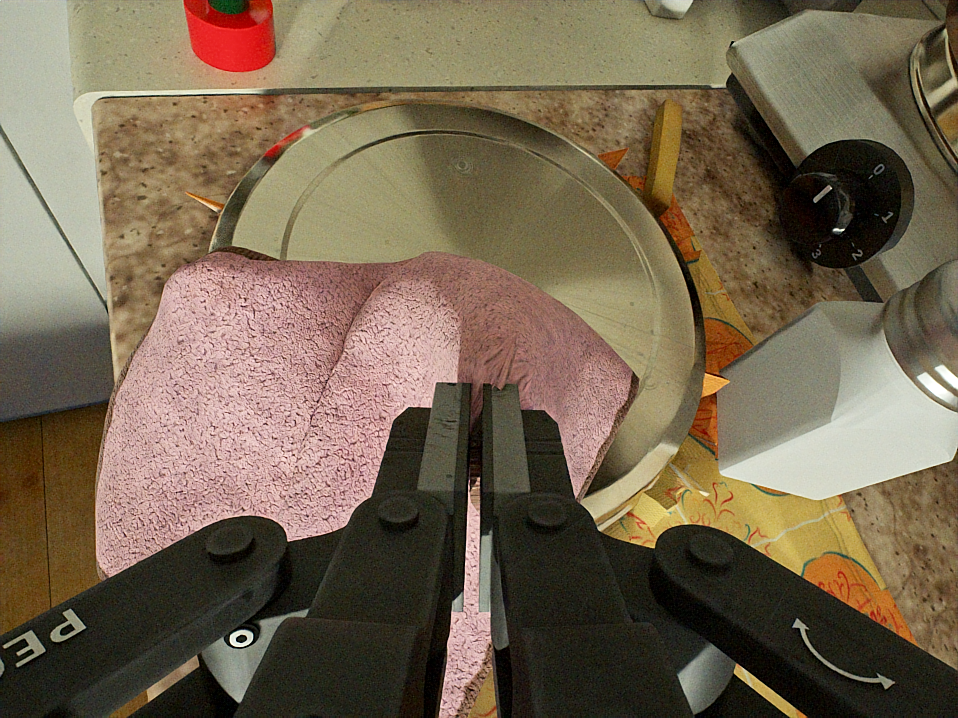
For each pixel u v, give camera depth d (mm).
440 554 65
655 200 255
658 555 66
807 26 288
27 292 616
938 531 237
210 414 157
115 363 182
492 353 114
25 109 438
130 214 203
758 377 207
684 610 63
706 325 249
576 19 328
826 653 55
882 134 263
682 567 65
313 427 152
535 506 72
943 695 51
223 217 189
